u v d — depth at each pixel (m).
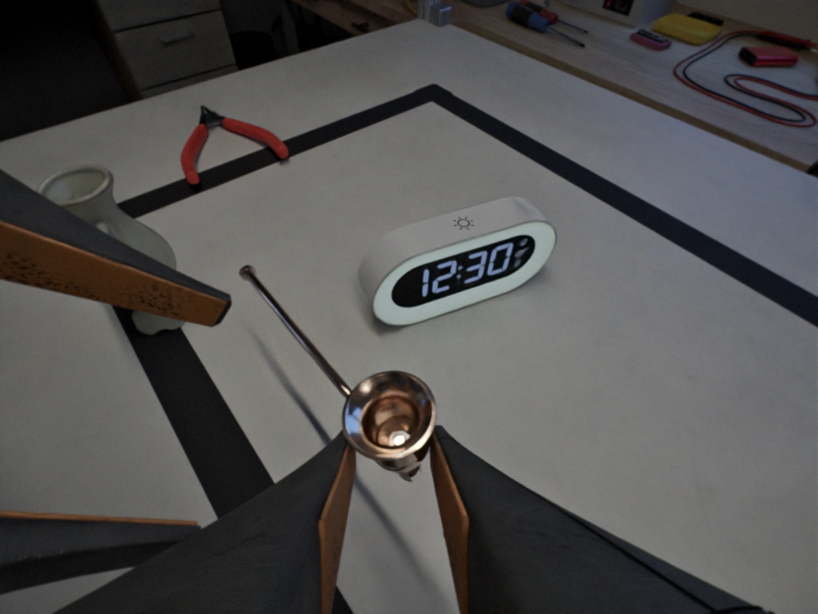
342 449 0.123
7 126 1.884
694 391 0.312
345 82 0.622
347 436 0.126
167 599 0.055
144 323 0.336
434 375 0.319
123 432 0.291
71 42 1.845
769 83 0.740
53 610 0.229
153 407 0.302
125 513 0.259
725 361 0.328
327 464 0.109
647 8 0.883
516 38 0.860
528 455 0.282
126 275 0.134
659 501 0.265
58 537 0.082
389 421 0.149
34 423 0.294
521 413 0.301
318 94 0.599
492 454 0.283
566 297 0.368
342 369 0.322
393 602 0.232
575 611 0.052
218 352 0.331
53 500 0.263
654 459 0.281
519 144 0.520
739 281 0.381
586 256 0.400
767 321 0.353
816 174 0.953
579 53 0.815
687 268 0.390
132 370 0.321
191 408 0.302
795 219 0.435
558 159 0.500
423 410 0.130
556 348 0.335
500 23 0.912
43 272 0.128
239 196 0.453
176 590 0.057
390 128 0.542
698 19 0.912
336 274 0.383
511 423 0.296
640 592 0.055
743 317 0.355
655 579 0.058
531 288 0.374
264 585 0.058
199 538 0.071
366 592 0.234
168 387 0.312
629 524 0.256
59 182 0.263
